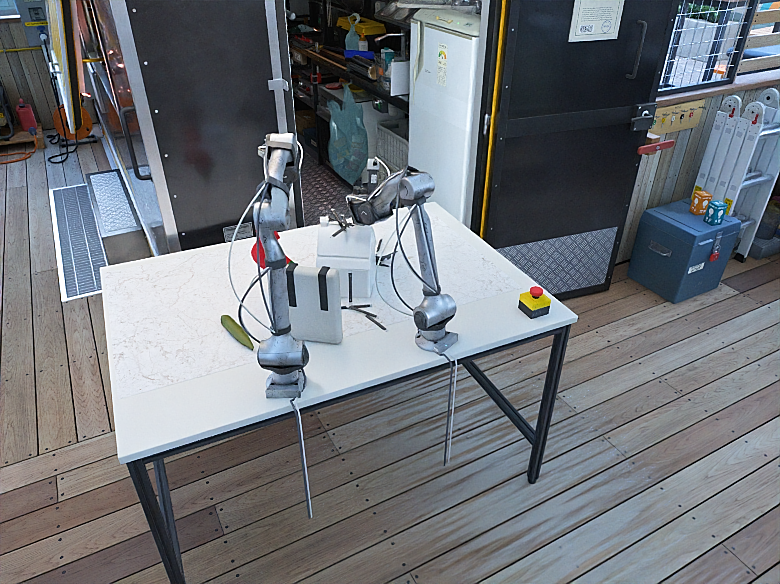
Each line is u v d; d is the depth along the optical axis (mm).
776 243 3645
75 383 2665
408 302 1839
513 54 2367
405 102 3359
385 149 4254
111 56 2264
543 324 1747
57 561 1941
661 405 2569
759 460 2315
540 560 1954
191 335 1691
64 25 2477
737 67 3262
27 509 2107
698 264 3131
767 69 4129
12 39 5208
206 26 1856
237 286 1911
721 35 4524
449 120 2782
